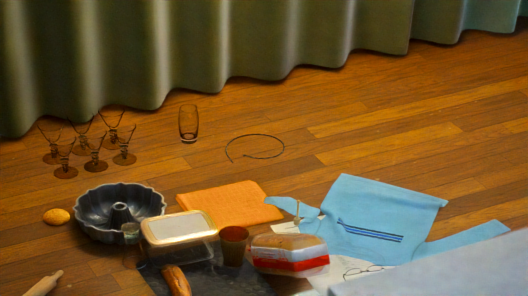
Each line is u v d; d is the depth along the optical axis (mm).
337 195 3836
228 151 4036
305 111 4259
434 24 4603
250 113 4240
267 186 3872
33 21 3886
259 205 3765
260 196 3801
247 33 4272
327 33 4373
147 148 4039
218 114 4229
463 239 3660
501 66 4562
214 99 4313
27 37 3899
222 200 3782
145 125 4158
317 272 3374
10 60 3825
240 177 3911
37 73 4022
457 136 4146
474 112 4280
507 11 4661
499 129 4190
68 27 3842
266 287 3451
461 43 4707
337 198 3822
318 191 3855
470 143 4111
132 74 4105
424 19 4608
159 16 3994
